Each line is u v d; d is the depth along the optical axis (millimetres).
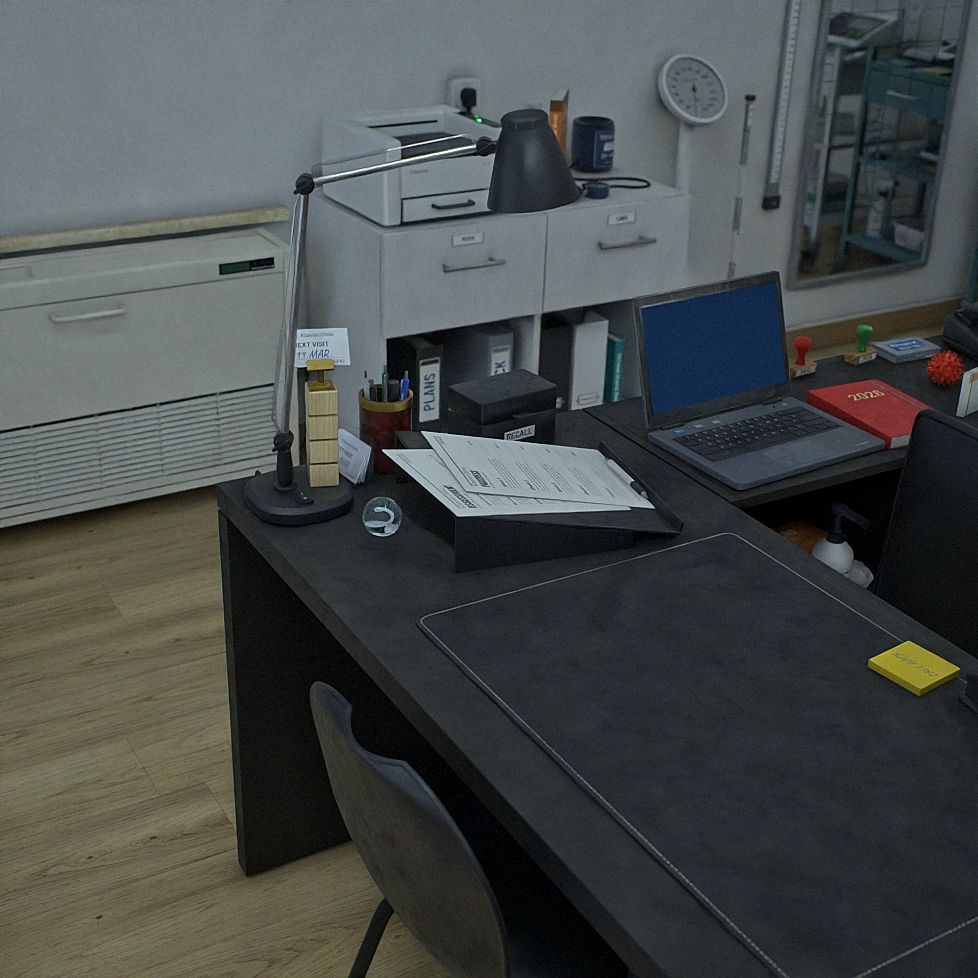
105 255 3339
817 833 1432
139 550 3430
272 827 2391
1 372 3192
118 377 3338
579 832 1427
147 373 3371
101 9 3226
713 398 2361
